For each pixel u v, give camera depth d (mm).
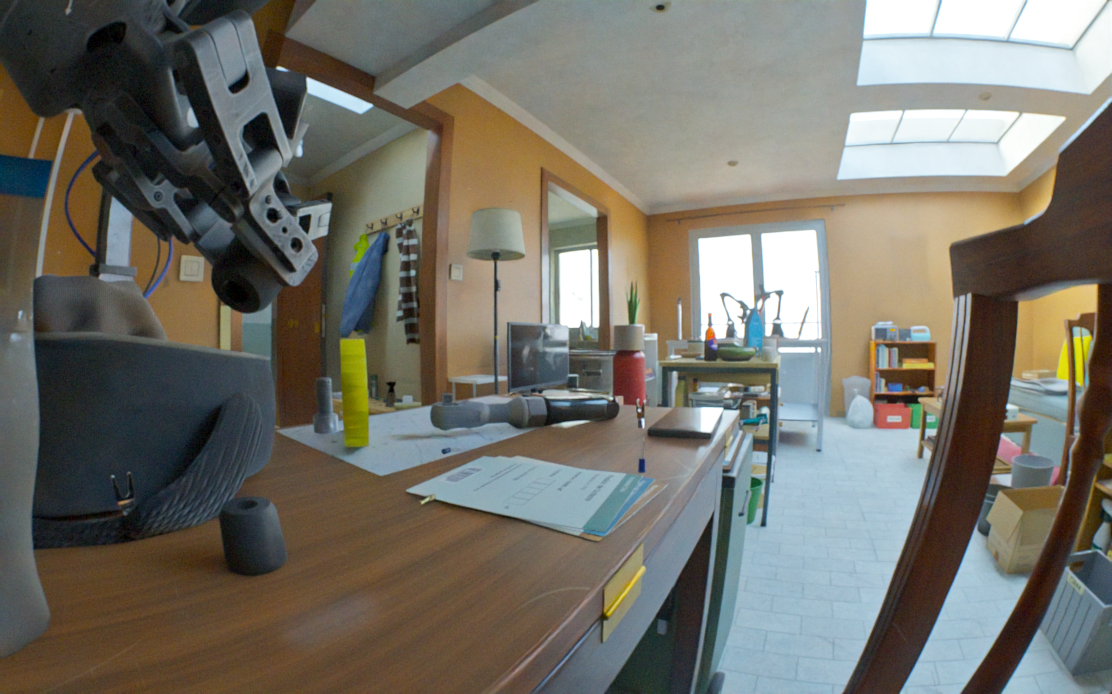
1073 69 967
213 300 1121
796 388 4014
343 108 2340
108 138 87
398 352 2665
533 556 193
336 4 1116
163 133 93
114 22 58
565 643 138
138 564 120
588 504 257
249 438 228
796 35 1615
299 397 3021
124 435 162
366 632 123
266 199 131
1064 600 409
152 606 98
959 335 178
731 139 2903
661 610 691
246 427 228
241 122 96
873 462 2249
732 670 802
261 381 283
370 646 116
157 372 187
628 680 745
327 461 334
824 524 1544
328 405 443
